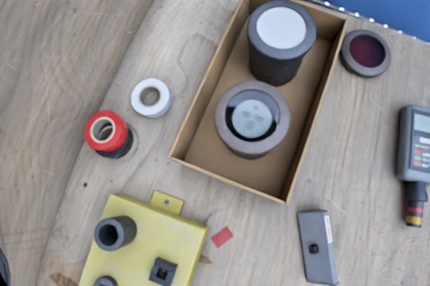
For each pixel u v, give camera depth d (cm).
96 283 29.8
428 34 53.5
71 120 34.7
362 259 35.6
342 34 36.0
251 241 36.1
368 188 38.0
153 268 30.3
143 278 31.1
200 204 37.3
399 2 49.3
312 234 34.3
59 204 36.9
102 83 39.2
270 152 38.4
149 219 32.9
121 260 31.6
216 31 43.9
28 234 31.0
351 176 38.4
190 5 45.1
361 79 42.0
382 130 40.0
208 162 38.0
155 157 38.8
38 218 32.6
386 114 40.7
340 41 35.7
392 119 40.5
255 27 31.8
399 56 43.2
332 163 38.8
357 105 41.0
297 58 31.7
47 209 34.2
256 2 40.5
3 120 23.6
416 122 36.8
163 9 44.9
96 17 32.9
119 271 31.3
